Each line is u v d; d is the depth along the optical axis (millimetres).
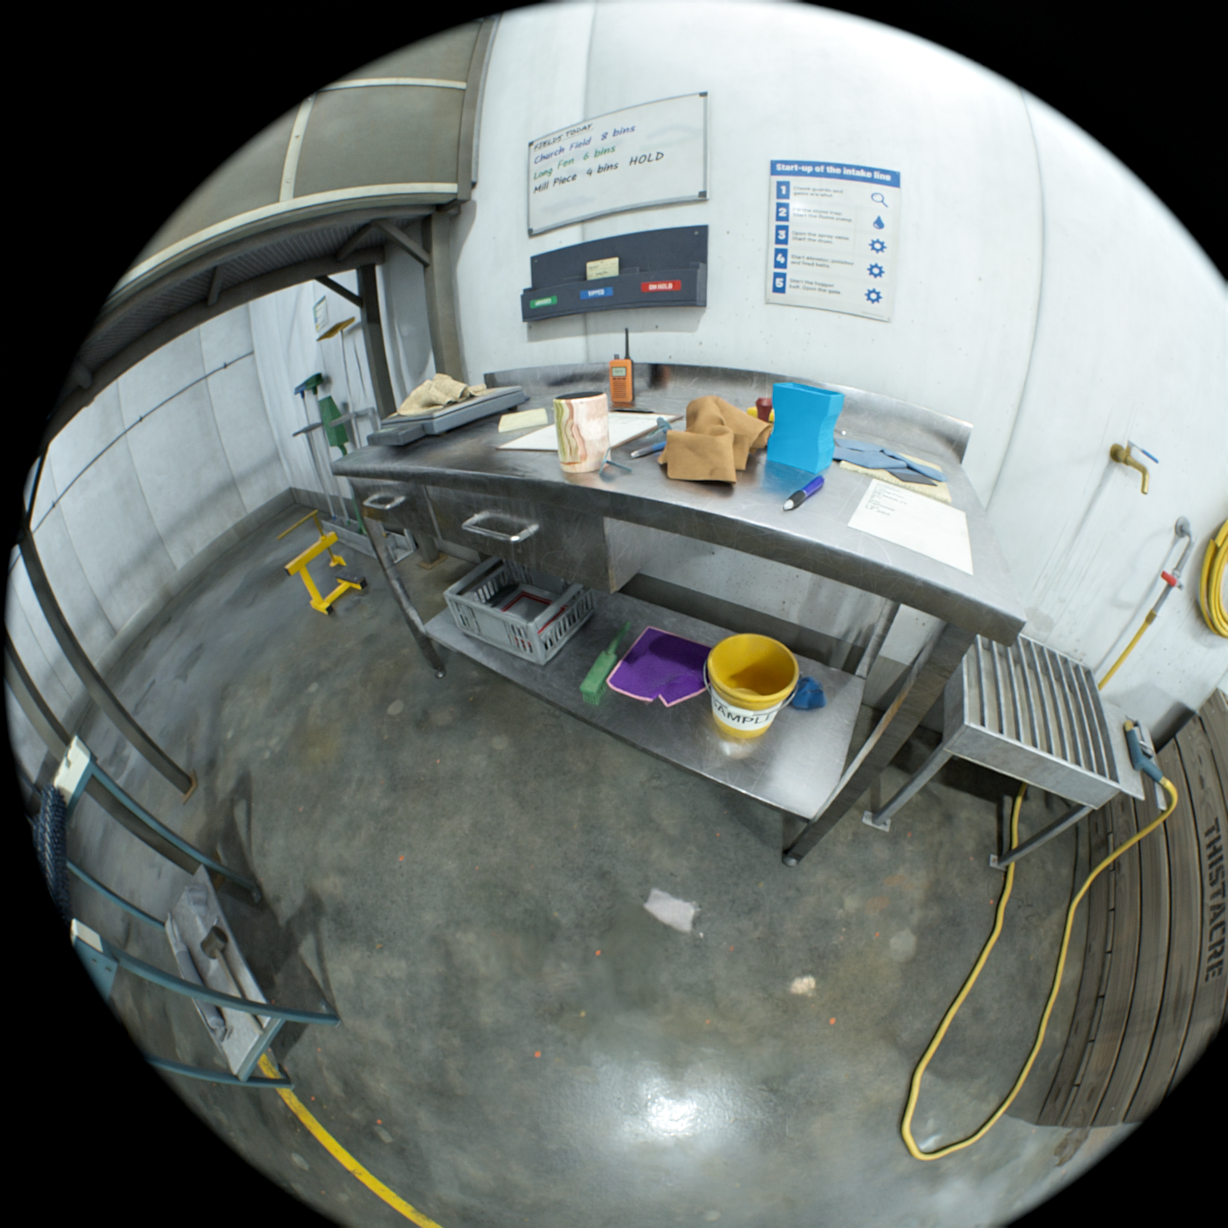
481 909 846
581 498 479
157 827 373
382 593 1843
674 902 897
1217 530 301
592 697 1063
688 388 893
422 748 1193
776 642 975
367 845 922
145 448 1103
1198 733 443
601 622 1319
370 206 397
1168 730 645
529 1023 643
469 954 752
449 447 674
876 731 559
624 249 708
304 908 721
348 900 784
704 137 387
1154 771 472
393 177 350
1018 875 833
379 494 776
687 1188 311
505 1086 504
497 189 611
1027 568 776
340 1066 396
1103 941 510
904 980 691
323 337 1183
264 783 991
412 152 309
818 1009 673
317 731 1197
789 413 483
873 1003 661
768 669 1030
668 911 880
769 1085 536
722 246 632
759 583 1266
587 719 1044
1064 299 321
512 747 1219
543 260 791
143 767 812
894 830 1009
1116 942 446
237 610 1813
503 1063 552
